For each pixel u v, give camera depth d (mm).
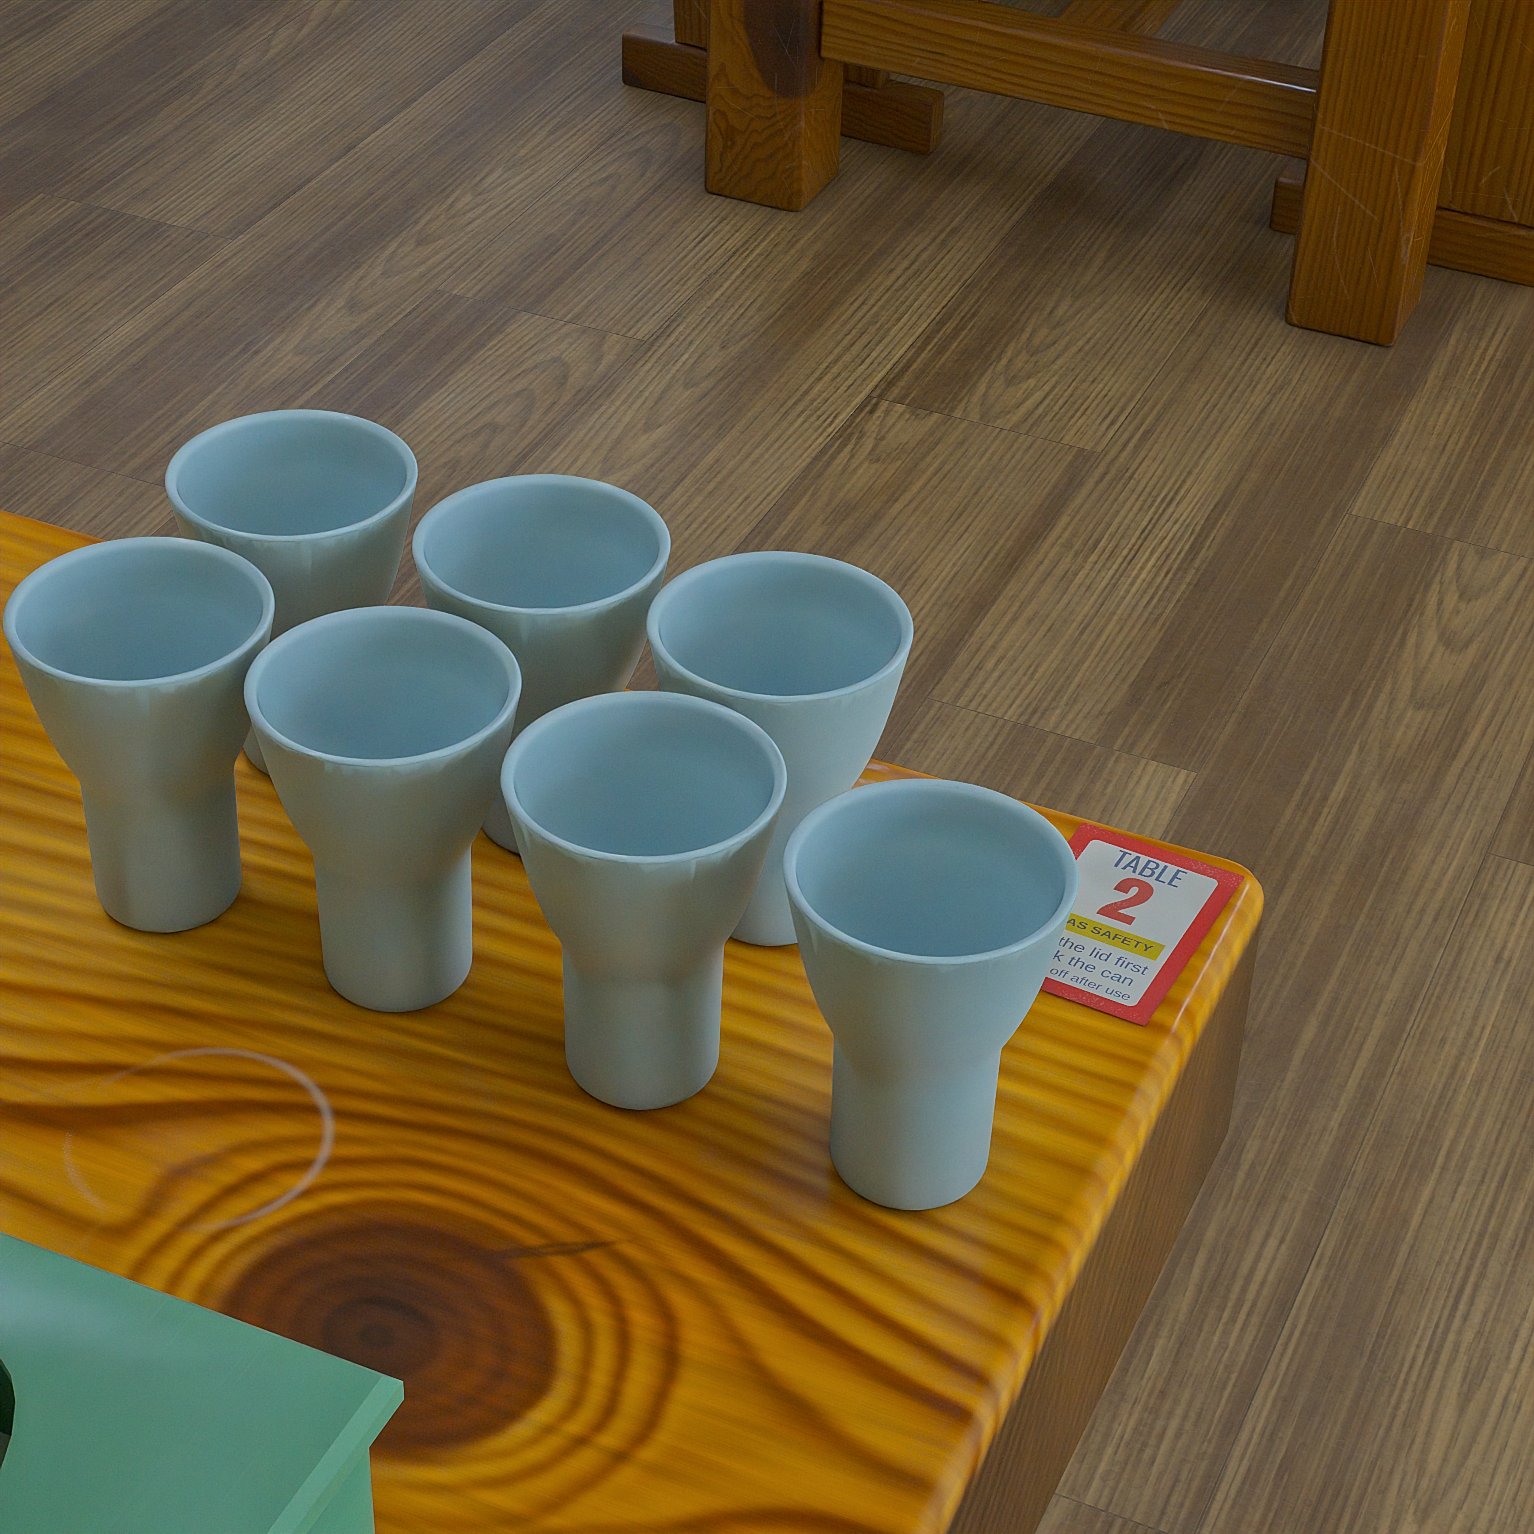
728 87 2562
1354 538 2219
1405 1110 1739
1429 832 1945
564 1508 585
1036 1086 682
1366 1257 1647
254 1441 477
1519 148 2476
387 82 2791
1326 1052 1777
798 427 2323
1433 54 2298
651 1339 620
